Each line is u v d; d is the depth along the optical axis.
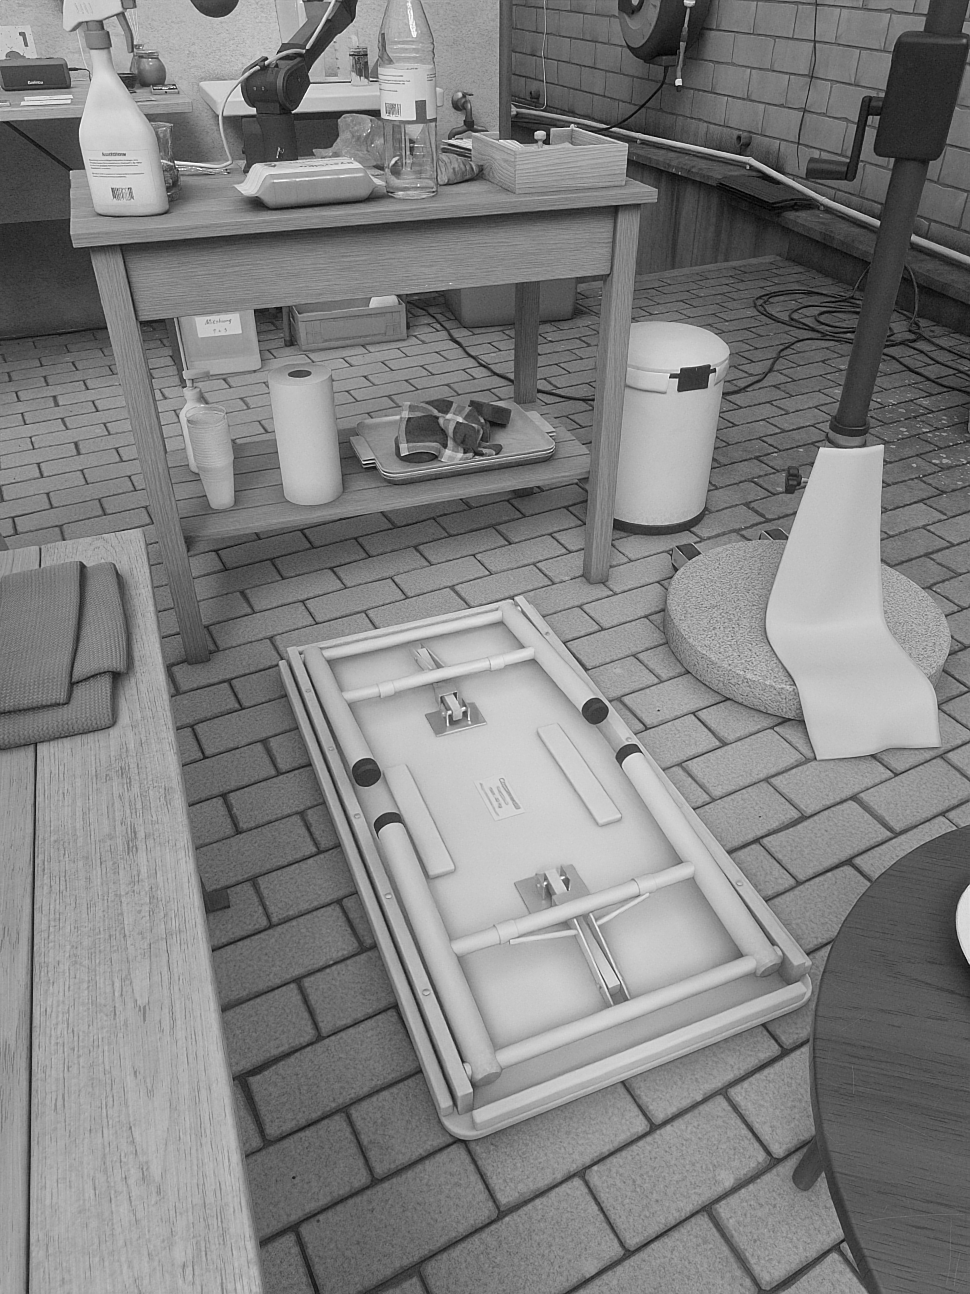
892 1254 0.489
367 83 2.890
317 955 1.243
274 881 1.342
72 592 1.029
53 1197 0.557
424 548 2.092
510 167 1.483
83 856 0.769
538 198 1.466
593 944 1.204
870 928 0.655
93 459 2.455
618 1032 1.135
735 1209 0.991
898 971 0.627
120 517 2.202
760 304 3.567
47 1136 0.586
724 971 1.158
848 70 3.945
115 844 0.779
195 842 1.400
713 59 4.792
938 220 3.668
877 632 1.701
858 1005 0.607
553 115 5.989
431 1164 1.027
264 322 3.368
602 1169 1.024
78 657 0.952
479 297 3.253
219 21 2.948
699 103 4.982
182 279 1.381
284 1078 1.106
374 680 1.683
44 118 2.361
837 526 1.610
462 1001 1.106
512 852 1.363
